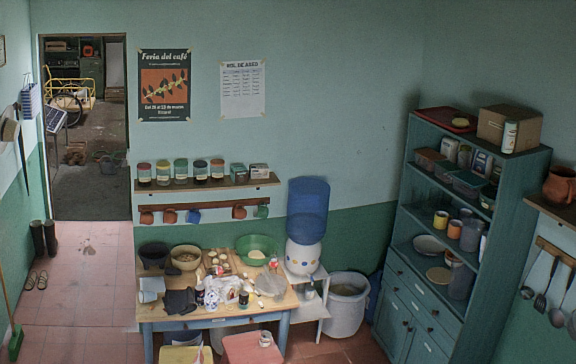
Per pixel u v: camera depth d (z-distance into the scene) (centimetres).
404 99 269.7
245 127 261.2
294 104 262.7
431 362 176.4
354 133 268.3
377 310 240.7
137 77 253.0
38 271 336.2
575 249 133.0
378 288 256.5
